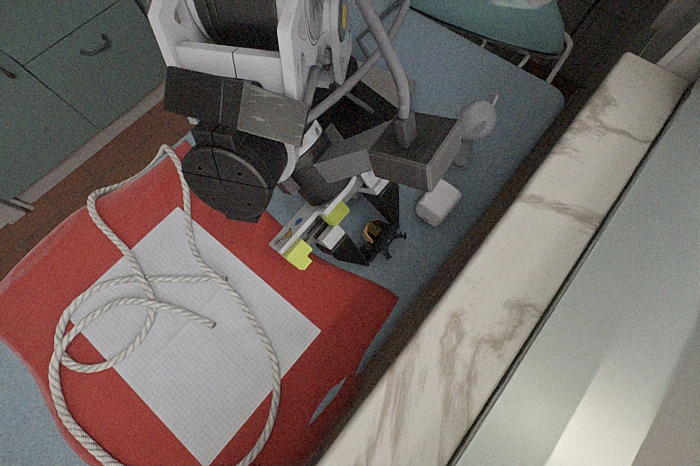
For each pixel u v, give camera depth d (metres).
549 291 0.211
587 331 0.198
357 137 0.226
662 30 0.373
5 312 0.343
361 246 0.349
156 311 0.341
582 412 0.184
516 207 0.230
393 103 0.406
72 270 0.358
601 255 0.214
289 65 0.173
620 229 0.219
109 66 1.240
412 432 0.186
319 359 0.324
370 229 0.336
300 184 0.272
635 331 0.198
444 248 0.360
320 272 0.352
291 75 0.177
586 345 0.196
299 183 0.271
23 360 0.328
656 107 0.256
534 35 0.445
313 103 0.331
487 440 0.181
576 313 0.202
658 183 0.230
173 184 0.389
